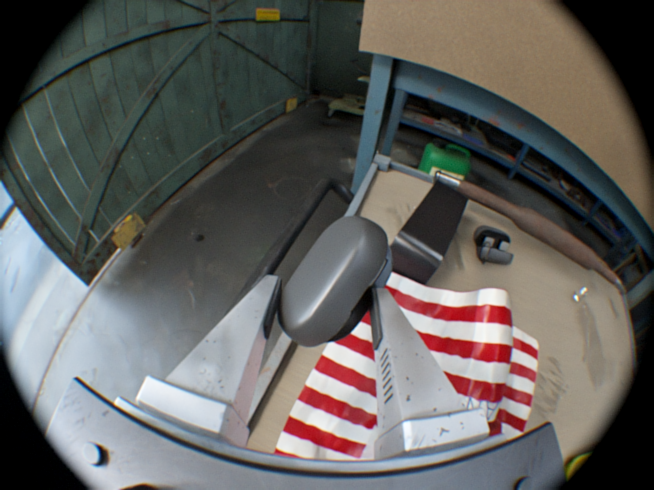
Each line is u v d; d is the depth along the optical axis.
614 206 0.250
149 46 0.589
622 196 0.218
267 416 0.169
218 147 1.402
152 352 0.672
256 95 1.537
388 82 0.373
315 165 1.452
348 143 1.680
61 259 0.562
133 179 0.894
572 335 0.210
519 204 1.453
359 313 0.125
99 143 0.623
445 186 0.272
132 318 0.738
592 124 0.175
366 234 0.096
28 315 0.534
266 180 1.327
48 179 0.425
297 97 2.063
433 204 0.246
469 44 0.227
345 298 0.093
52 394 0.366
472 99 0.336
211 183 1.293
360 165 0.548
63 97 0.342
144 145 0.878
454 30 0.221
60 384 0.425
